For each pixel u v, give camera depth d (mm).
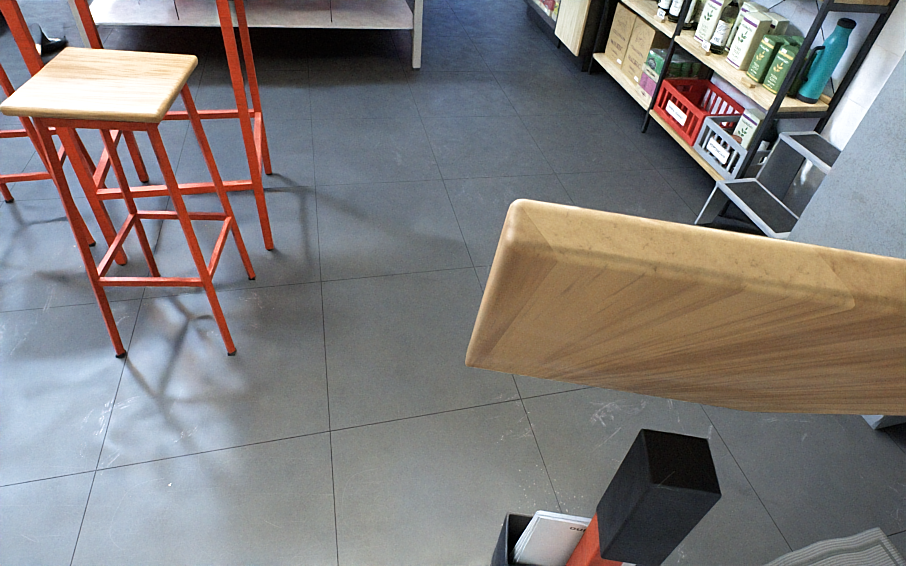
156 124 1177
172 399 1480
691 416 1640
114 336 1508
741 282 106
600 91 3384
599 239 106
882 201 1575
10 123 2369
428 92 3087
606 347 211
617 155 2797
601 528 338
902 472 1581
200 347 1617
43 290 1707
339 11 3203
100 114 1095
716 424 1629
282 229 2058
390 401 1556
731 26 2439
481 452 1471
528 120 2973
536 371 370
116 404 1450
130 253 1871
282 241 2008
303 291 1834
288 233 2045
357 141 2598
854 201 1658
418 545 1276
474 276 1989
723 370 222
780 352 165
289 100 2823
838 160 1698
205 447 1391
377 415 1518
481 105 3043
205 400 1490
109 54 1280
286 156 2431
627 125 3071
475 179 2472
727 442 1587
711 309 126
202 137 1441
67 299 1691
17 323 1604
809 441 1623
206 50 3155
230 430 1433
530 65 3566
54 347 1558
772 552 1362
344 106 2844
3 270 1748
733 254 107
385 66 3284
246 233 2017
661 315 141
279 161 2395
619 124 3069
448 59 3479
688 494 270
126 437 1386
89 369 1518
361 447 1441
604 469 1477
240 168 2321
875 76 2046
